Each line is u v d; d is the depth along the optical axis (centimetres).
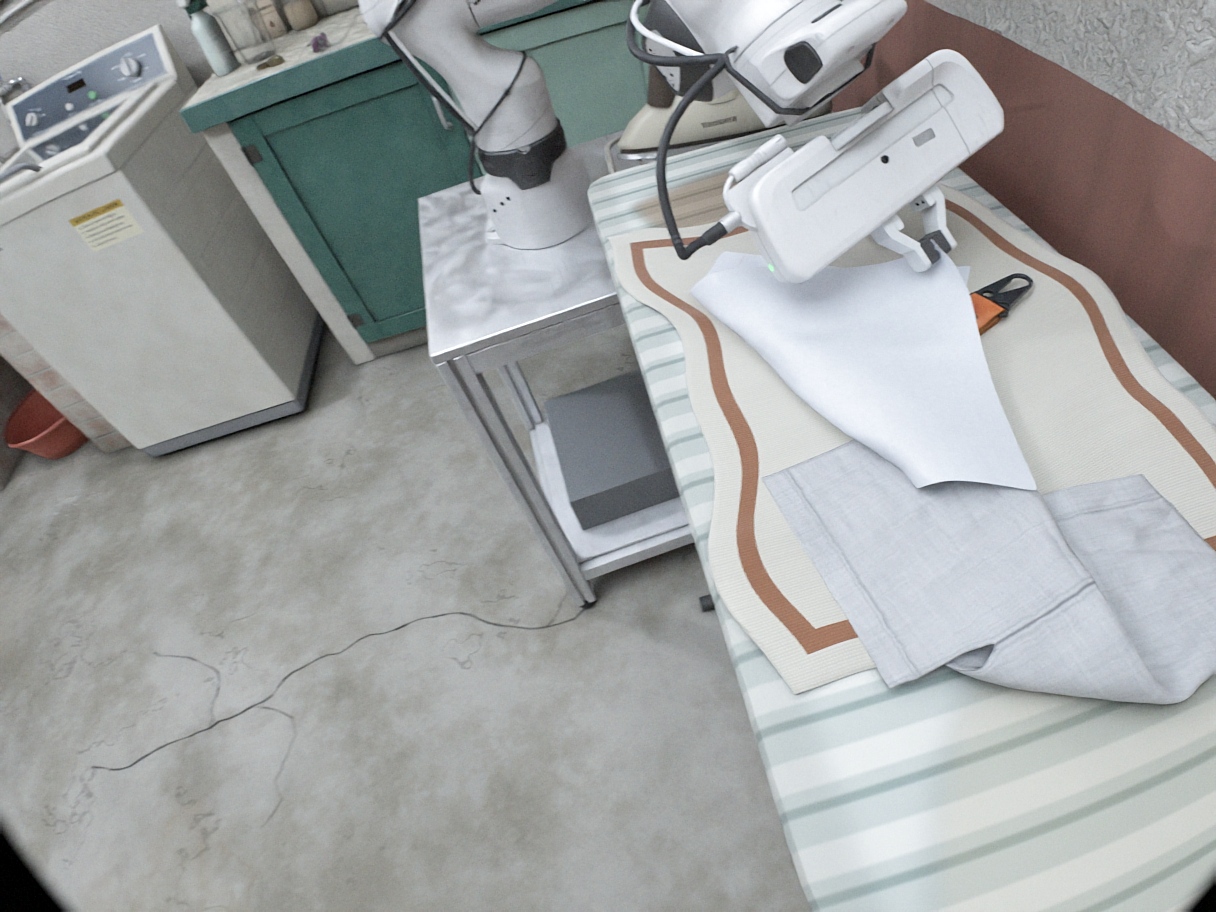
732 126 75.0
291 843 111.0
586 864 101.0
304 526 163.6
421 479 166.2
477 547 148.3
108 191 134.3
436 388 189.3
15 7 144.8
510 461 96.4
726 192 43.6
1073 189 49.9
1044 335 44.6
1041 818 26.2
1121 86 41.4
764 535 38.4
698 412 46.5
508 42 146.1
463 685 126.5
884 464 39.6
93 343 160.0
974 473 34.8
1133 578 31.6
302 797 116.7
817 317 46.6
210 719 131.4
